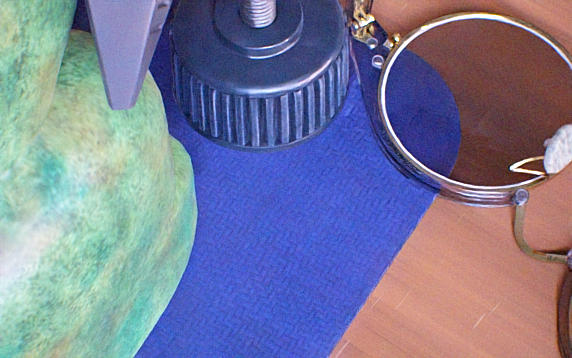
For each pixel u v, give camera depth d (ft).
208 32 1.231
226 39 1.216
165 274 1.147
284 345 1.170
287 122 1.232
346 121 1.273
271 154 1.257
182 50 1.224
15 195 0.948
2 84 0.901
